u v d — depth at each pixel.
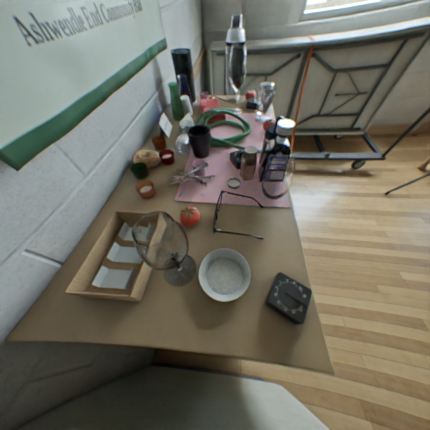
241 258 0.389
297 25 1.648
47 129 0.336
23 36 0.312
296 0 1.554
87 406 0.434
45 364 0.409
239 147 0.655
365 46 1.569
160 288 0.371
